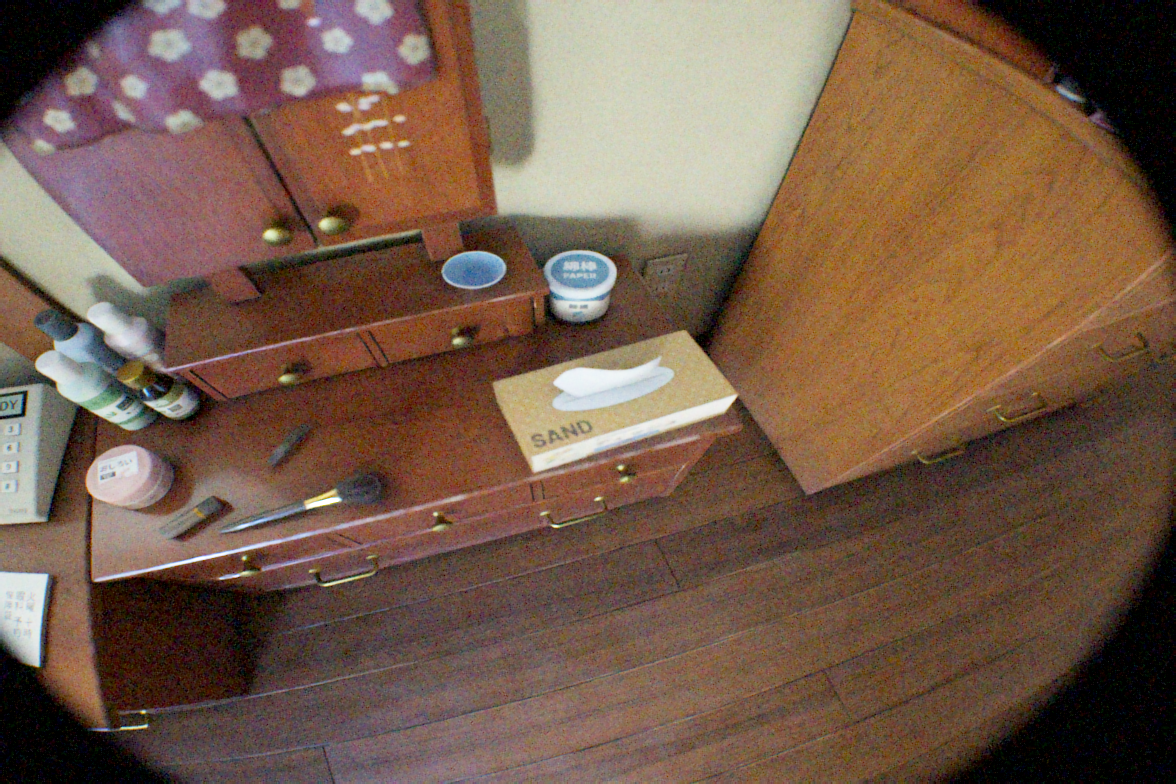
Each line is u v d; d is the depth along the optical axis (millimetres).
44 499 614
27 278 584
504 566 967
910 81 511
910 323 652
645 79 592
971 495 1031
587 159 685
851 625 894
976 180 493
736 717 813
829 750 774
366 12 336
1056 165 408
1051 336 477
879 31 513
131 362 580
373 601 930
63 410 680
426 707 827
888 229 629
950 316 589
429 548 891
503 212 733
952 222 540
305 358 652
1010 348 527
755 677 850
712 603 925
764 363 1024
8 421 629
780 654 871
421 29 361
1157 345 779
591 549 984
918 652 861
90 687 501
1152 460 1059
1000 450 1089
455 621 911
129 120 359
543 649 883
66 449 679
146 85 318
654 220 834
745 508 1027
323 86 385
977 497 1028
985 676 826
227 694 775
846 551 974
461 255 660
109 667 566
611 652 880
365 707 825
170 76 321
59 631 536
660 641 889
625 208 791
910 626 888
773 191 843
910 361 673
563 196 735
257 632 893
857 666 853
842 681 840
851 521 1008
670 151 709
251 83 351
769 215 845
